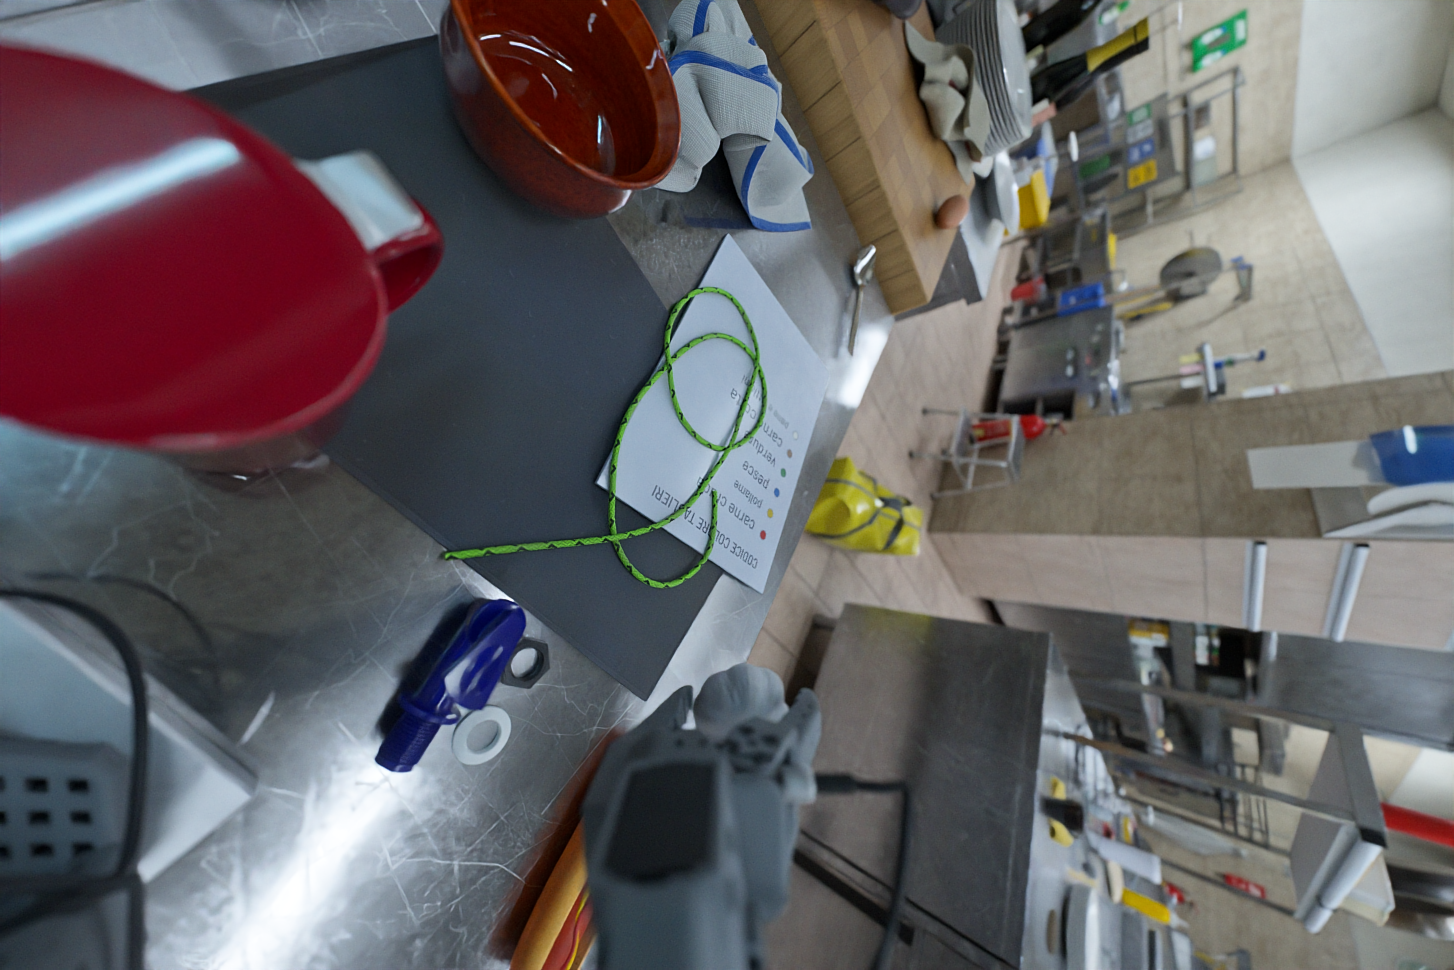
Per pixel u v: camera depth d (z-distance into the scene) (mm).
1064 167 4937
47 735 153
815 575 2024
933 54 715
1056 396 3524
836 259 574
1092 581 2569
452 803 248
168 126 102
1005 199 1152
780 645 1824
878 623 1737
